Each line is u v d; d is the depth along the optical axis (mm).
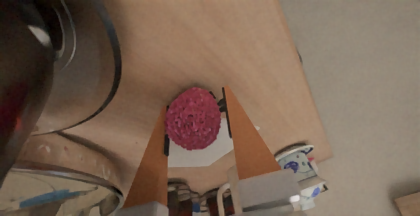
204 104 112
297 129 281
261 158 90
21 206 204
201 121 107
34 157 109
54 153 120
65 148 128
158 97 128
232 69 127
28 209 216
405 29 635
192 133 106
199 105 110
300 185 320
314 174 334
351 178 631
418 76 587
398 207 529
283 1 987
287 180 80
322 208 663
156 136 118
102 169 161
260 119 210
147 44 93
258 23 103
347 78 711
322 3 846
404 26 639
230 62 121
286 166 350
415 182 537
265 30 108
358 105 668
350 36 739
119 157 183
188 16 88
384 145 598
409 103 585
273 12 100
